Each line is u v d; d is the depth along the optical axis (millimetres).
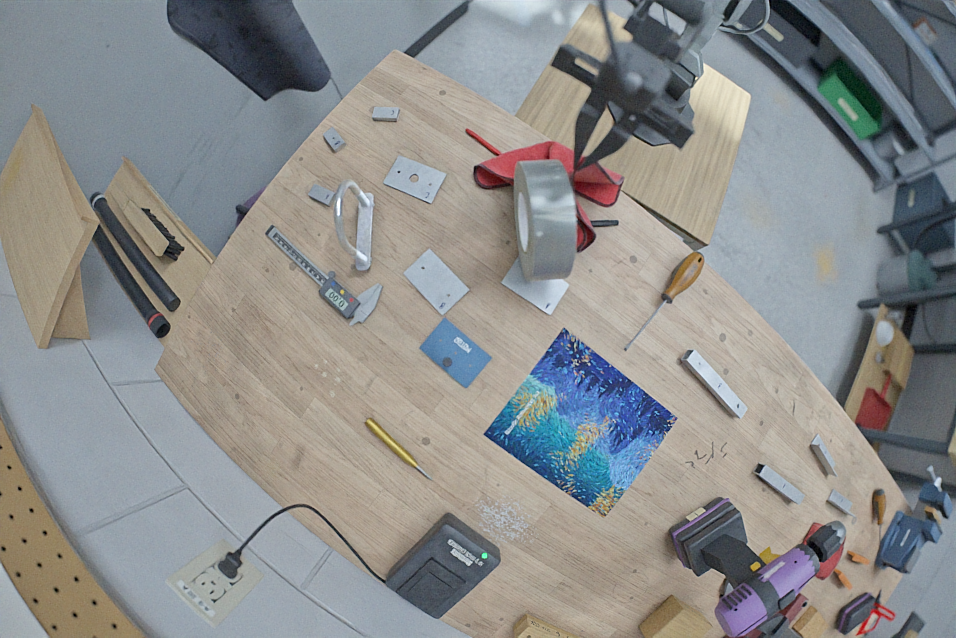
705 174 696
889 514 489
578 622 485
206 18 608
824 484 500
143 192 623
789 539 492
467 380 513
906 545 414
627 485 504
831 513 495
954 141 897
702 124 706
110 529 236
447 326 518
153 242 546
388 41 1285
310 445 508
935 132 992
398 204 536
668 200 690
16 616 70
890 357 1184
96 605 146
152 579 233
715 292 527
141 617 187
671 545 496
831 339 1421
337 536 497
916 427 1045
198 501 381
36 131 326
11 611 69
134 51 509
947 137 930
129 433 367
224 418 510
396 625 426
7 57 223
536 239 395
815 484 501
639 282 528
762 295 1436
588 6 731
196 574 280
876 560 475
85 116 494
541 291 523
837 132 1518
